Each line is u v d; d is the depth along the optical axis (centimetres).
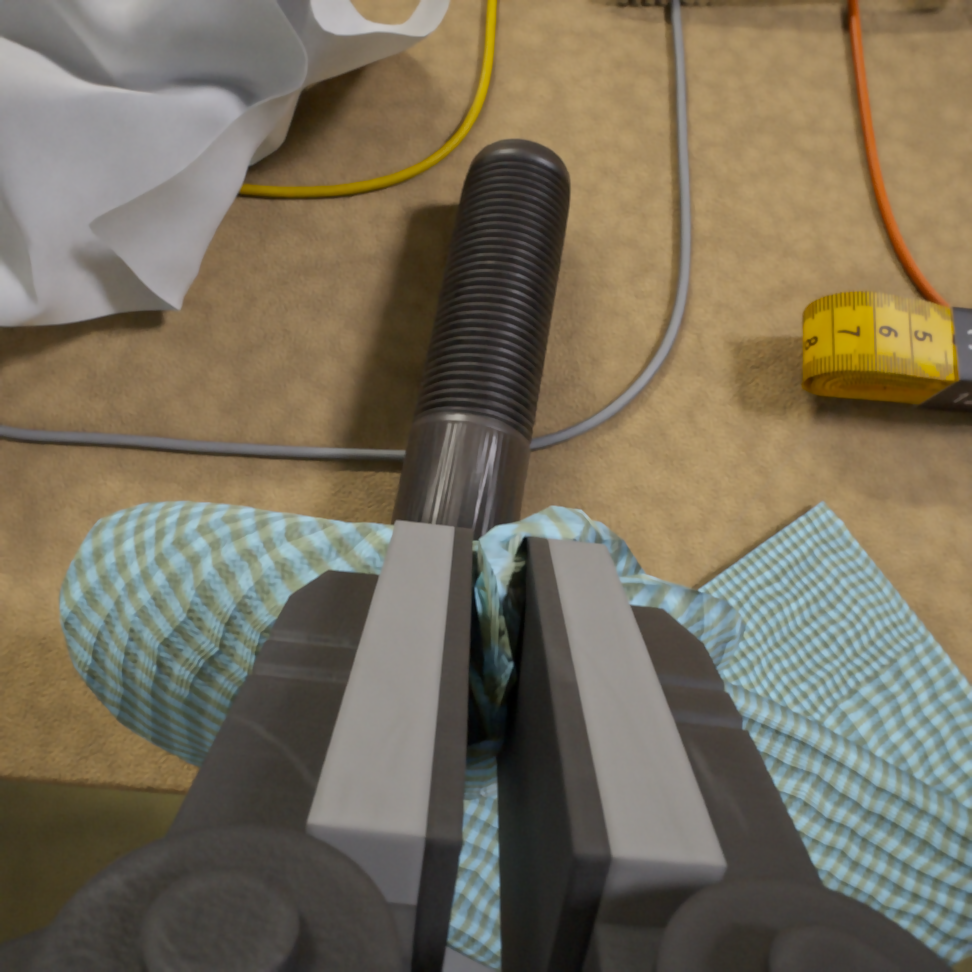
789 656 18.8
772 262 22.0
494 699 5.7
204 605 9.0
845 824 16.9
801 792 17.1
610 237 22.2
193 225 18.8
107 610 10.2
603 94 23.3
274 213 22.3
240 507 10.6
